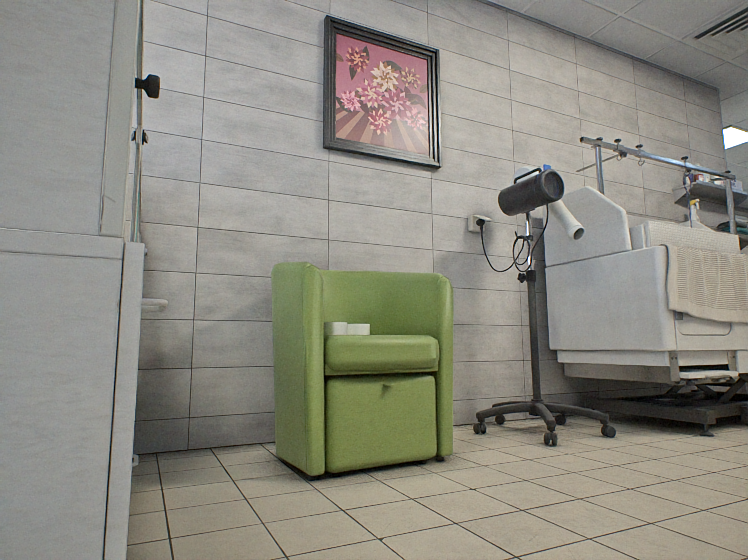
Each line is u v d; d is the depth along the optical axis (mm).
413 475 1562
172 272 2014
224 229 2130
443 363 1771
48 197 455
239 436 2048
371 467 1607
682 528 1100
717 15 3149
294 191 2295
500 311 2745
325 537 1059
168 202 2042
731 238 2644
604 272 2456
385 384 1635
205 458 1816
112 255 471
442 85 2768
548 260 2806
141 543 1032
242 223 2168
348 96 2479
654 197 3494
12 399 423
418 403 1698
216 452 1918
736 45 3425
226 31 2248
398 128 2589
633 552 974
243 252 2153
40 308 440
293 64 2376
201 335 2033
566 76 3243
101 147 480
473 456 1825
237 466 1692
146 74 2069
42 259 445
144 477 1555
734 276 2428
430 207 2625
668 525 1119
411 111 2640
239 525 1133
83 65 482
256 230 2191
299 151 2332
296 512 1220
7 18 459
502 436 2222
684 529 1094
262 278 2176
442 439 1732
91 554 433
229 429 2034
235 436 2041
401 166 2577
